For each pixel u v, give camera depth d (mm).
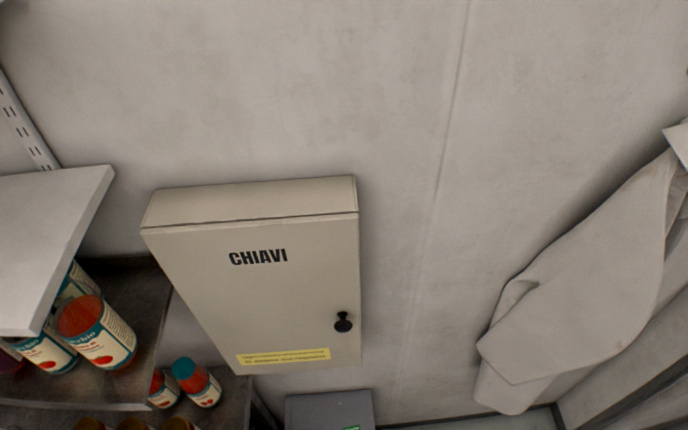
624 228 555
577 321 710
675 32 430
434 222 662
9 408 917
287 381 1159
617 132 546
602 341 674
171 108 461
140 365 554
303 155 532
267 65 434
